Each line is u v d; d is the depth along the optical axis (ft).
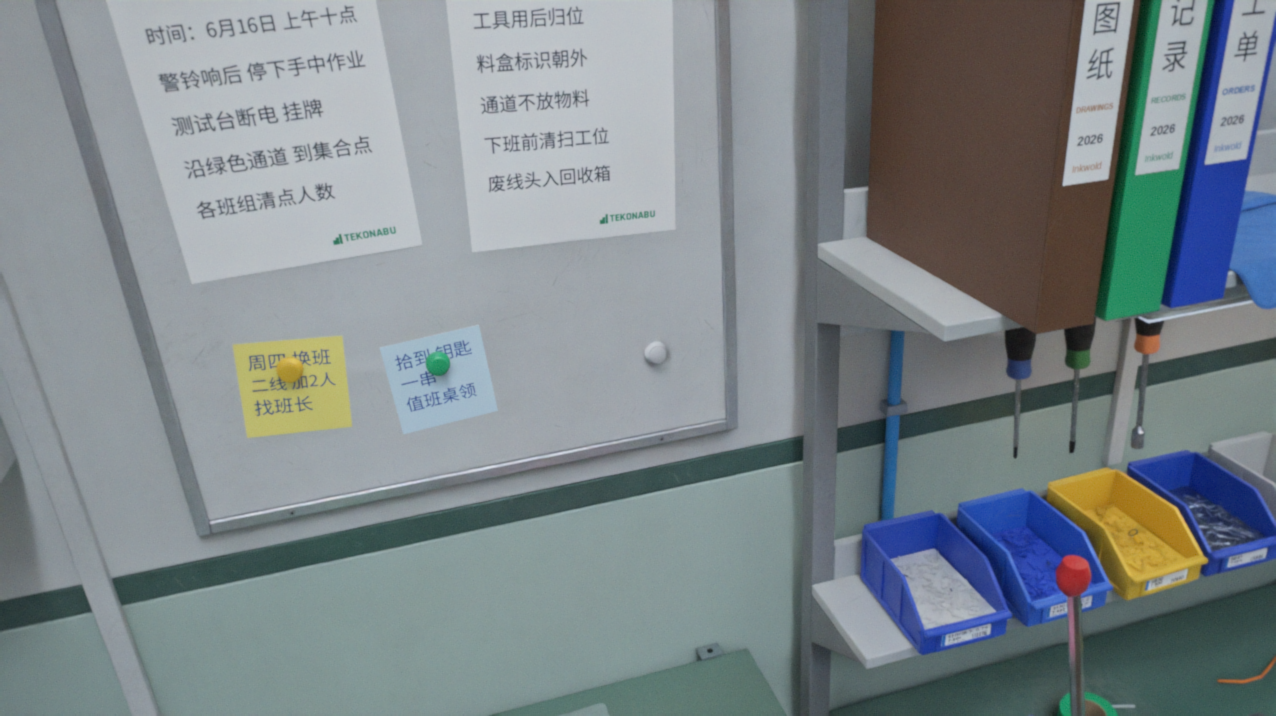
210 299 2.931
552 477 3.587
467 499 3.519
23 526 3.087
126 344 2.961
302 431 3.178
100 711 3.424
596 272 3.261
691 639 4.097
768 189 3.383
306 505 3.273
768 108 3.266
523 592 3.752
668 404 3.547
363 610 3.575
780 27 3.168
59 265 2.820
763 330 3.603
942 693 4.470
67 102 2.607
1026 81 2.384
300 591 3.468
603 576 3.833
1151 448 4.458
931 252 2.939
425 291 3.115
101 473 3.094
